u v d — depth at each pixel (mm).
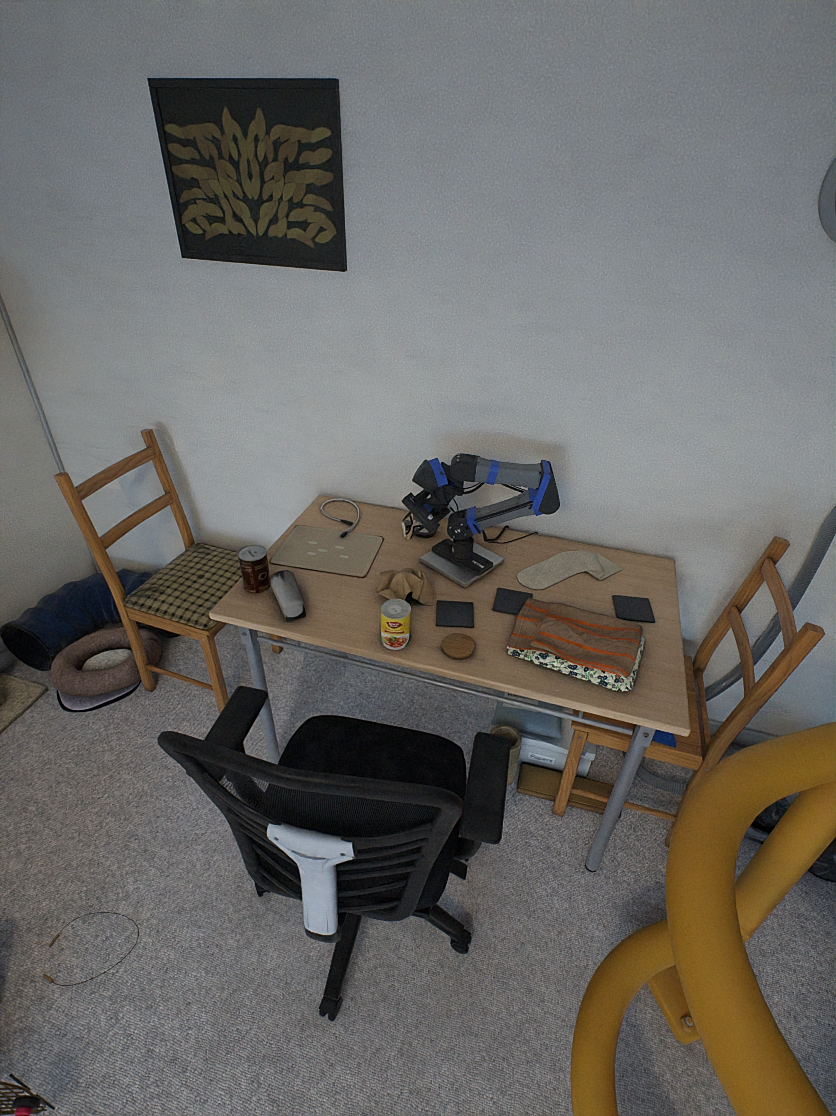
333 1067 1353
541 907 1650
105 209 1742
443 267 1547
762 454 1565
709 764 1557
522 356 1613
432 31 1286
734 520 1688
